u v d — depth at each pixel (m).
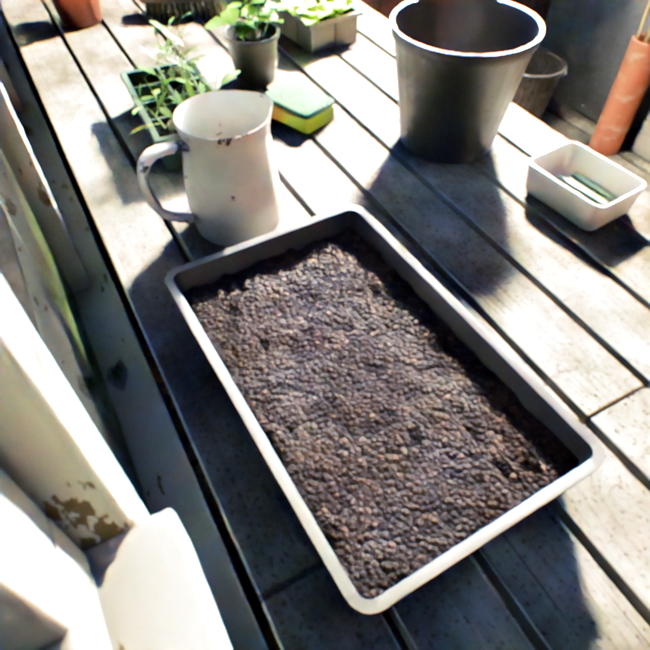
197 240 0.685
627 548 0.448
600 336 0.590
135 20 1.106
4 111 0.629
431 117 0.733
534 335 0.589
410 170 0.794
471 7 0.772
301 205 0.753
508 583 0.430
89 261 0.886
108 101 0.902
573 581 0.431
